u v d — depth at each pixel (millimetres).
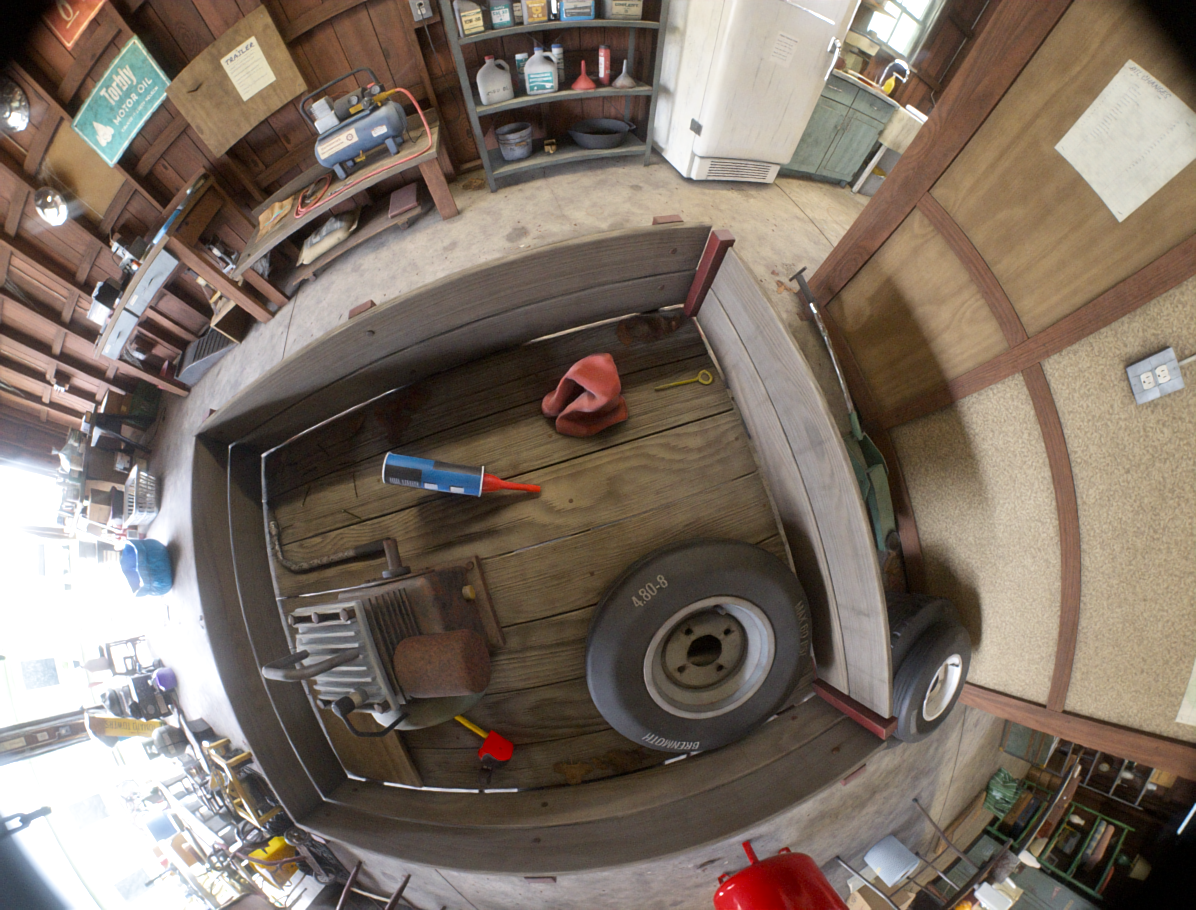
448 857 193
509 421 602
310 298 1176
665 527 555
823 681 442
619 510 563
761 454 566
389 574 410
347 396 556
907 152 360
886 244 613
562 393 544
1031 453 315
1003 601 375
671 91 949
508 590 526
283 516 543
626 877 511
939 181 322
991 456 457
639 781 390
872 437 951
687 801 306
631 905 422
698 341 648
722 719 369
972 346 455
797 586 427
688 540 490
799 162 1273
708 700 401
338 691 224
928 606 542
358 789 326
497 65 797
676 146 1210
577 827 288
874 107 697
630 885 488
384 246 1238
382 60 528
